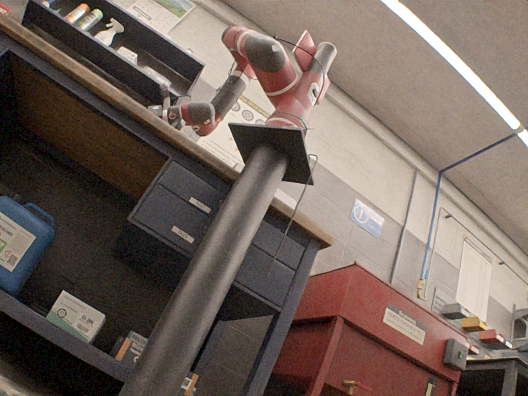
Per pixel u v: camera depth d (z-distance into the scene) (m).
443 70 2.303
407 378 1.485
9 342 1.346
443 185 2.934
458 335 1.668
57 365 1.405
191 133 2.071
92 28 2.002
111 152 1.456
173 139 1.208
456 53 2.112
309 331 1.567
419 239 2.629
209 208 1.217
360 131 2.730
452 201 2.980
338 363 1.364
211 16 2.456
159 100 1.959
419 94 2.532
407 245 2.551
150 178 1.499
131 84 1.939
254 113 2.319
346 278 1.509
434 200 2.772
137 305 1.644
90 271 1.600
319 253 2.189
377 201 2.565
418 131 2.795
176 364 0.790
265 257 1.250
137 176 1.533
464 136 2.639
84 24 1.812
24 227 1.096
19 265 1.060
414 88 2.512
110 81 1.948
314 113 2.572
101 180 1.696
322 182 2.381
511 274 3.102
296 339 1.619
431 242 2.694
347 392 1.340
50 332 0.890
